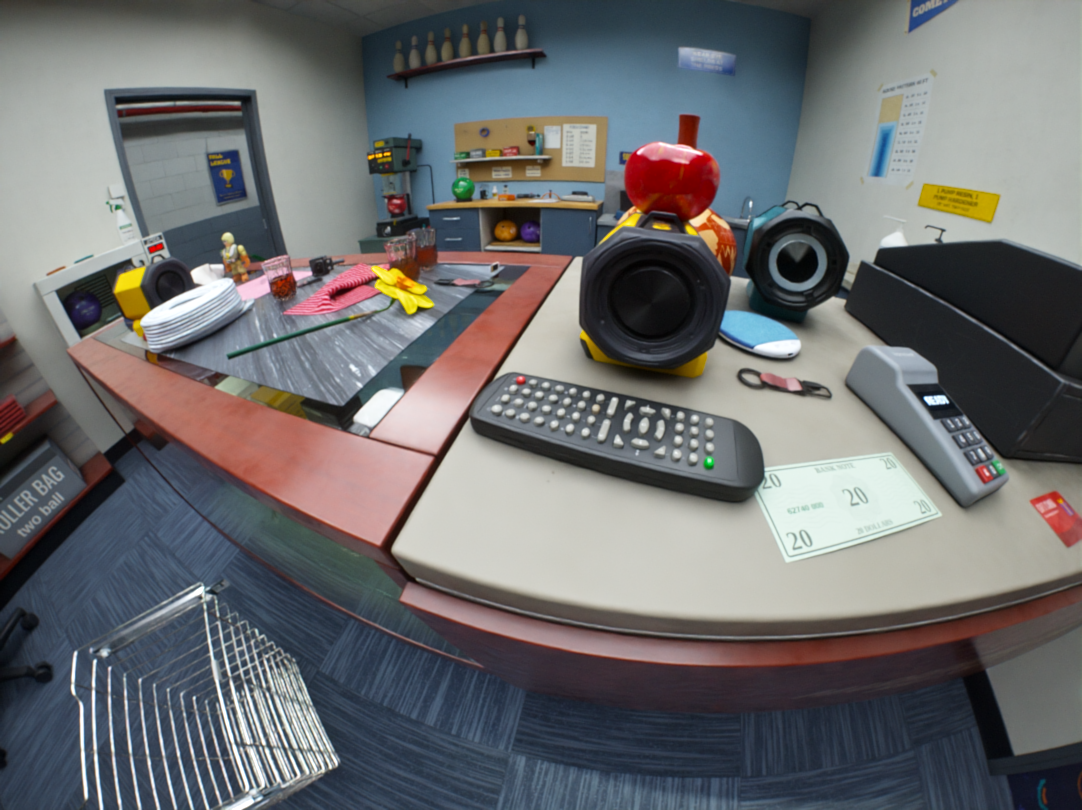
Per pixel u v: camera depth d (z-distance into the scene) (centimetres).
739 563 13.6
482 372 27.5
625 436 19.1
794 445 20.3
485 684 66.8
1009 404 16.1
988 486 12.5
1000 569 9.0
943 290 25.8
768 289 37.1
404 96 247.8
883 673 14.6
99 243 82.7
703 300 21.6
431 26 203.3
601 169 264.0
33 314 54.2
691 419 20.1
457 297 42.4
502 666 25.6
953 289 24.2
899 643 10.3
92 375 26.0
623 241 20.5
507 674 32.5
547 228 251.0
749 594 12.1
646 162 21.8
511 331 34.0
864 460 18.3
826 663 10.9
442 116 257.2
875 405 22.7
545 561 14.2
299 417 21.7
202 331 32.3
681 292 21.8
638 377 27.3
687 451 18.0
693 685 17.0
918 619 10.3
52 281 51.7
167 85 85.8
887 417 21.3
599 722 58.8
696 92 207.8
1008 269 16.4
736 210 257.9
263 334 34.0
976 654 13.4
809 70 165.1
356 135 260.2
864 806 25.6
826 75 146.2
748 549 14.1
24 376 51.3
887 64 90.1
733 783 41.2
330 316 38.0
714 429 19.6
